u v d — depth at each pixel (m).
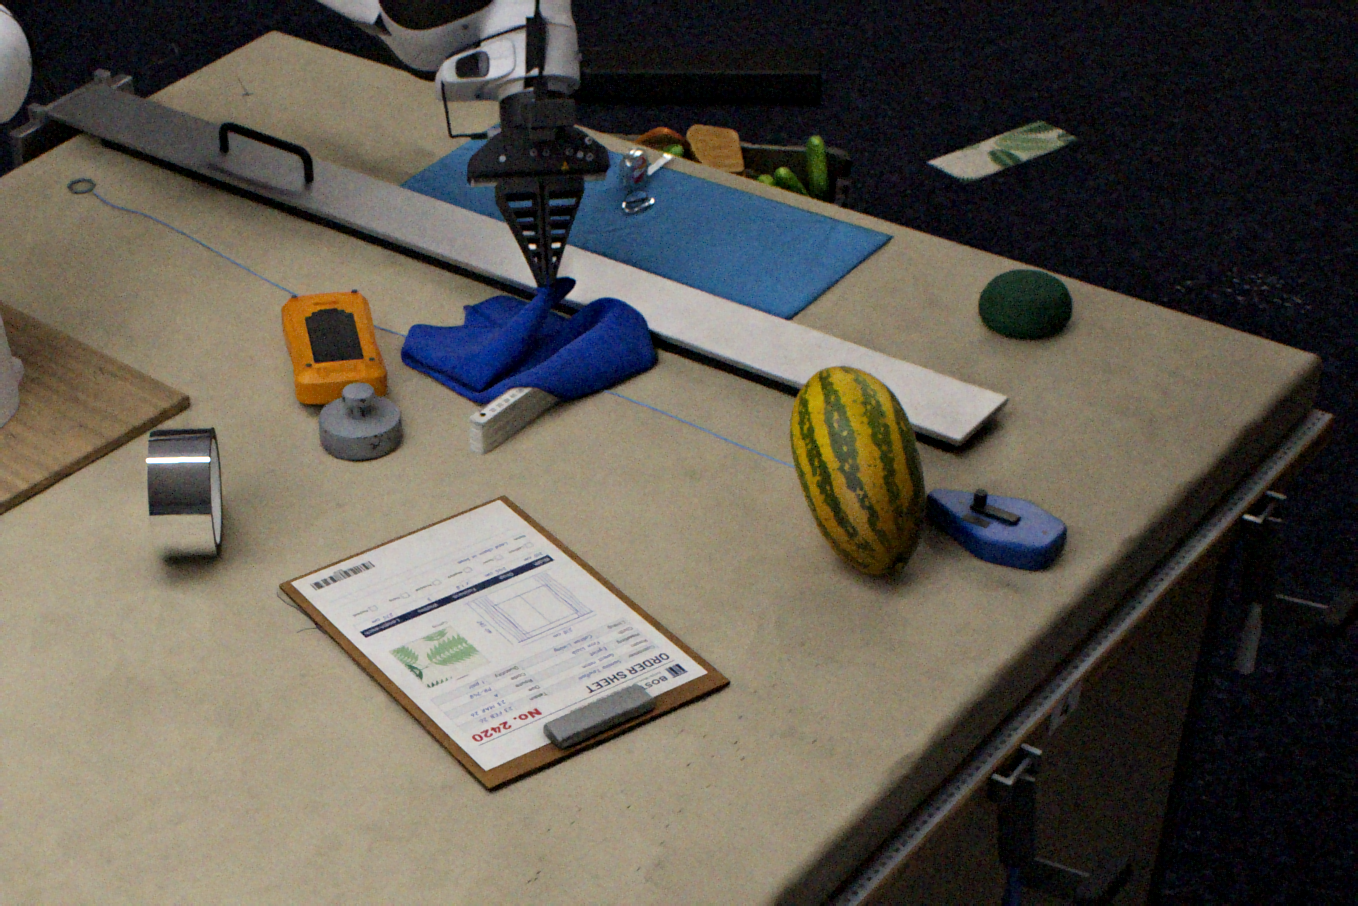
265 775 1.917
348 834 1.860
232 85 2.830
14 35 2.064
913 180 4.303
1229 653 3.282
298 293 2.469
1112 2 4.791
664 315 2.356
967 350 2.317
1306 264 4.017
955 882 2.166
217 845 1.859
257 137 2.610
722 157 3.954
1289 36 4.638
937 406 2.213
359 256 2.518
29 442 2.266
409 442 2.254
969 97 4.526
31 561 2.148
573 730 1.909
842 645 1.995
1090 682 2.058
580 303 2.382
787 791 1.868
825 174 3.963
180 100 2.808
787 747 1.906
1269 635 3.306
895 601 2.035
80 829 1.880
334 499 2.192
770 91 4.519
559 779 1.894
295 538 2.151
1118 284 4.003
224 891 1.820
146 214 2.606
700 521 2.136
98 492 2.222
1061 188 4.251
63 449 2.254
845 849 1.848
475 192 2.598
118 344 2.414
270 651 2.034
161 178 2.669
